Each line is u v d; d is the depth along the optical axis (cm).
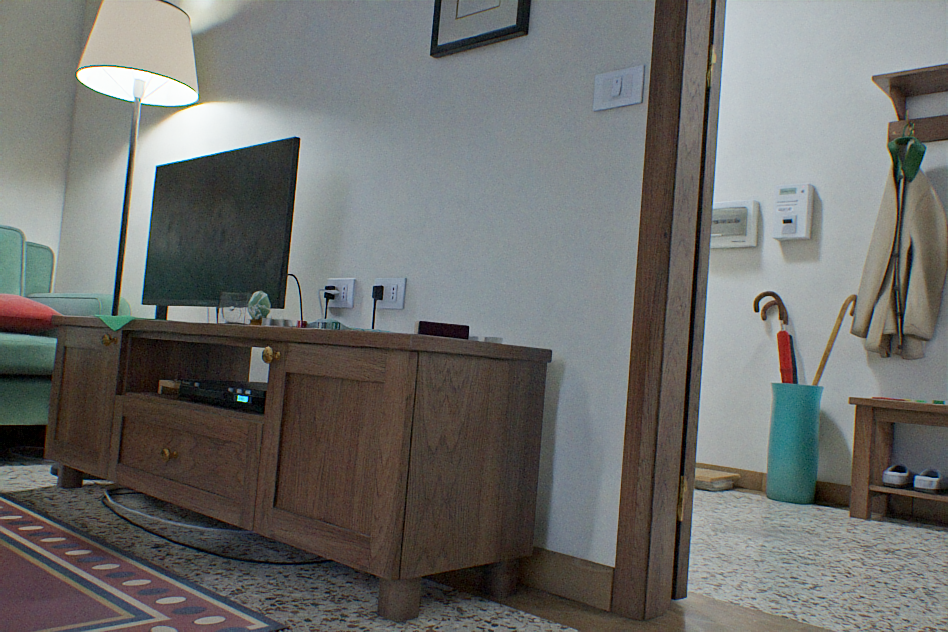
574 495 169.3
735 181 388.3
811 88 368.2
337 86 236.9
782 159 374.0
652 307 160.3
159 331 199.0
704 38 170.7
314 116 243.1
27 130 351.7
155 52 263.3
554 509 172.3
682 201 162.8
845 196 353.8
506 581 164.7
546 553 171.2
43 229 357.4
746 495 346.9
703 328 174.4
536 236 182.5
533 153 185.4
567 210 177.5
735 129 390.8
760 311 374.1
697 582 189.3
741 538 248.3
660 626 153.3
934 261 322.5
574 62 180.1
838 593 189.8
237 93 273.5
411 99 214.9
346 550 147.6
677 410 163.3
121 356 215.2
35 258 338.6
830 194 358.1
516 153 188.8
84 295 300.5
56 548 171.2
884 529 287.3
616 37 173.3
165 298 245.8
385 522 141.5
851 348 346.2
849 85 357.2
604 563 163.0
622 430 163.2
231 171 227.7
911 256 326.2
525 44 190.2
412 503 142.4
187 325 190.0
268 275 210.7
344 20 237.7
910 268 325.5
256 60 267.5
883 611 177.1
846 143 355.7
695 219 169.7
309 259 237.9
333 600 152.7
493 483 158.1
